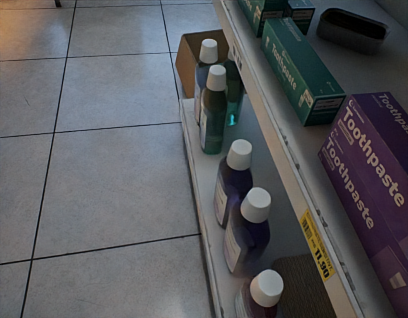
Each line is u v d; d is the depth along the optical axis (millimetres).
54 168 884
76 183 856
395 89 425
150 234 772
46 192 834
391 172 234
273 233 627
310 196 311
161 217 802
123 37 1324
